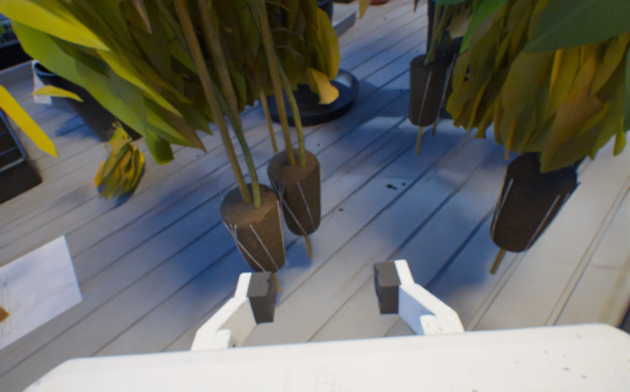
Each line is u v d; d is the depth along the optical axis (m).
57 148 0.813
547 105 0.204
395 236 0.516
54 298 0.505
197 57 0.215
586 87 0.189
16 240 0.606
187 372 0.108
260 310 0.150
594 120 0.193
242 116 0.829
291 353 0.110
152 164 0.724
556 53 0.185
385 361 0.103
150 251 0.550
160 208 0.620
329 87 0.337
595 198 0.525
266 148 0.717
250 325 0.150
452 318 0.123
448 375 0.098
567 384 0.092
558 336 0.104
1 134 0.792
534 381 0.093
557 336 0.104
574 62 0.181
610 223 0.489
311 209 0.366
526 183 0.291
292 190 0.336
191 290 0.489
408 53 0.969
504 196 0.319
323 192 0.602
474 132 0.676
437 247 0.494
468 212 0.533
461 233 0.506
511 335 0.107
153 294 0.491
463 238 0.500
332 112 0.738
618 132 0.207
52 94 0.412
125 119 0.201
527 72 0.207
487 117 0.240
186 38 0.208
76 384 0.109
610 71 0.177
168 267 0.523
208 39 0.238
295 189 0.335
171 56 0.241
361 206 0.568
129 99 0.201
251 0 0.168
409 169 0.620
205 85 0.229
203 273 0.511
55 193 0.688
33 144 0.840
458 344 0.106
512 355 0.100
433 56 0.466
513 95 0.220
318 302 0.453
